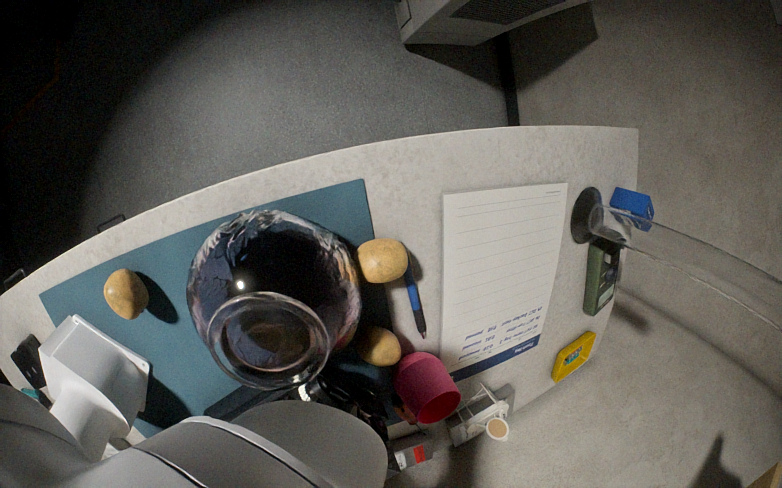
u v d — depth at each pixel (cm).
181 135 82.7
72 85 49.0
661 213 59.7
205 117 83.8
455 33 82.3
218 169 93.1
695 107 35.2
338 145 105.2
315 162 22.6
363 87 99.1
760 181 20.0
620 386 48.9
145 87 68.6
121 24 49.8
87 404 13.1
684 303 53.7
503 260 32.4
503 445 47.5
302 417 8.4
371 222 25.9
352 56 92.8
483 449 48.1
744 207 27.5
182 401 26.2
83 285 17.4
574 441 41.8
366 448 7.9
